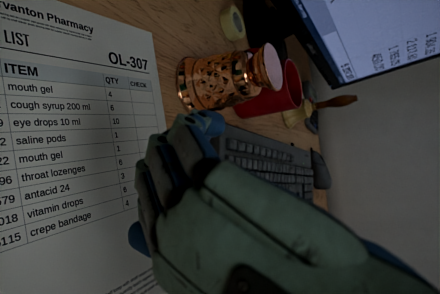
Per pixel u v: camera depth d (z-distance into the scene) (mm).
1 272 197
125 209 289
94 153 269
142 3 350
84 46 275
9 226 204
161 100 355
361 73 766
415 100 861
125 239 284
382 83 907
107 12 304
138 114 321
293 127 772
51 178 233
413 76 866
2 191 204
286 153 614
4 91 213
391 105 892
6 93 214
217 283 96
